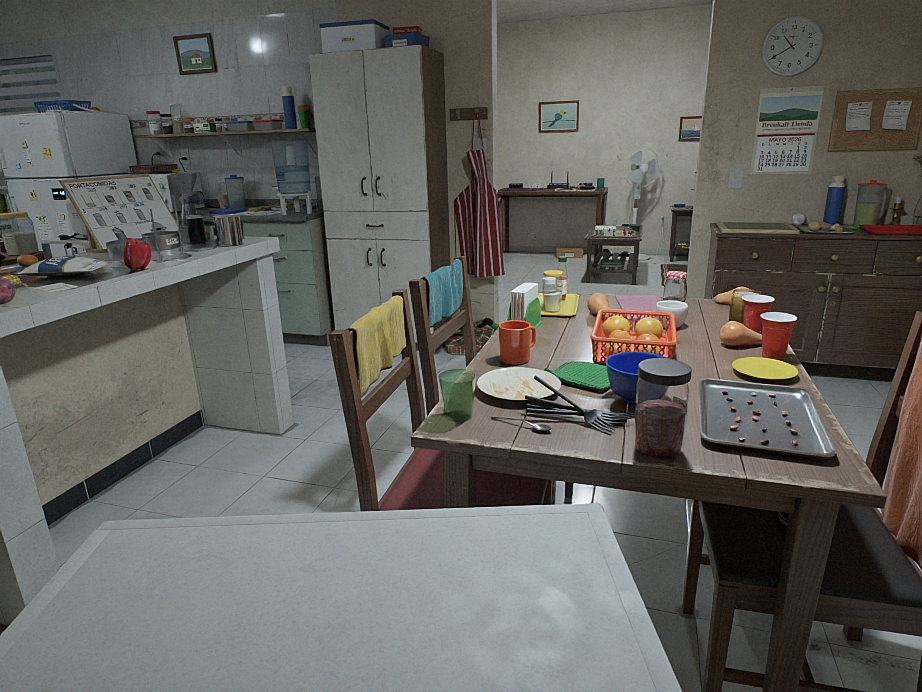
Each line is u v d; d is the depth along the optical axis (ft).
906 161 10.073
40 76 20.058
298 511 7.275
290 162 12.198
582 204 22.337
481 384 4.438
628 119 20.963
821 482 3.169
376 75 11.023
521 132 22.195
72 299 5.542
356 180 11.792
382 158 11.488
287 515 2.964
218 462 8.469
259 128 13.526
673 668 4.975
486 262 12.417
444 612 2.323
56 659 2.164
